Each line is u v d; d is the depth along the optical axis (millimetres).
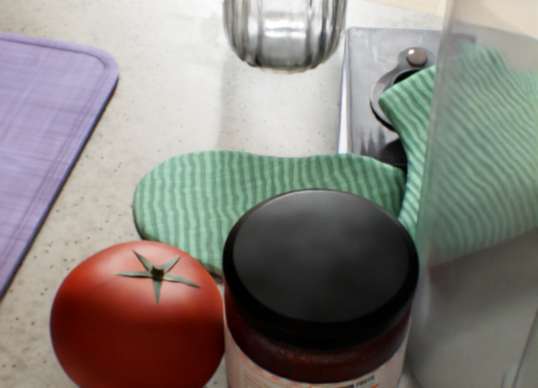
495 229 439
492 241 442
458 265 445
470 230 434
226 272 339
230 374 373
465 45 503
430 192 437
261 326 329
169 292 368
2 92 514
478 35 558
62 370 405
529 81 525
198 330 364
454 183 441
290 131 503
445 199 436
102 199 469
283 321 325
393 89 465
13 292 431
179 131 502
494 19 1995
